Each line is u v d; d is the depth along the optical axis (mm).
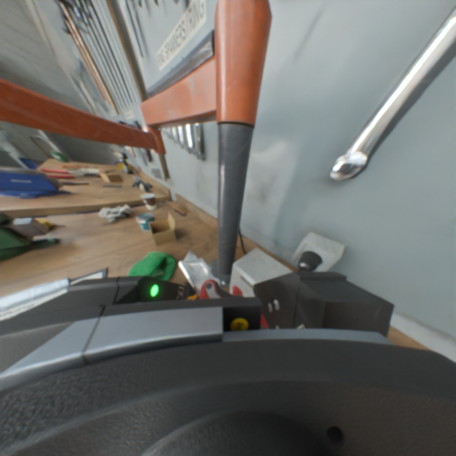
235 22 130
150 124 388
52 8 1268
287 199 307
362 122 196
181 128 546
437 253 196
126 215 705
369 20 182
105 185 1120
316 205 267
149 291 62
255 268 255
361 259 248
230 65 142
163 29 431
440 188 178
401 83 159
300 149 254
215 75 169
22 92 226
